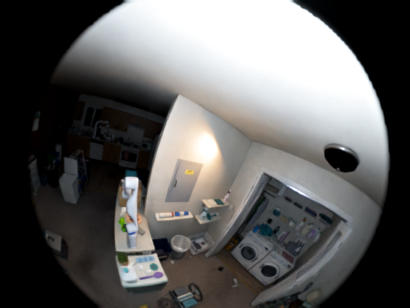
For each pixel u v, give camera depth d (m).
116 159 3.243
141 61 0.376
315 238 1.027
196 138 1.197
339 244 0.295
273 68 0.234
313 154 0.749
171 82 0.652
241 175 1.872
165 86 0.758
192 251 1.728
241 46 0.198
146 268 0.604
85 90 1.141
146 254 0.824
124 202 1.096
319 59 0.079
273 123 0.701
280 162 1.385
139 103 2.131
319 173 0.917
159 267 0.684
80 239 0.582
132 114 3.244
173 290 0.769
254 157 1.738
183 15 0.095
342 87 0.083
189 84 0.623
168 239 1.615
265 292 0.768
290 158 1.274
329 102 0.183
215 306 0.629
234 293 0.917
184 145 1.147
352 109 0.098
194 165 1.317
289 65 0.180
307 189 1.005
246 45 0.186
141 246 0.756
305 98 0.271
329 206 0.703
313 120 0.355
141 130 3.608
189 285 0.962
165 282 0.558
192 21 0.123
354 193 0.425
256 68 0.277
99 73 0.451
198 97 0.832
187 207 1.552
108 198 1.868
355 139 0.166
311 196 0.940
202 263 1.511
